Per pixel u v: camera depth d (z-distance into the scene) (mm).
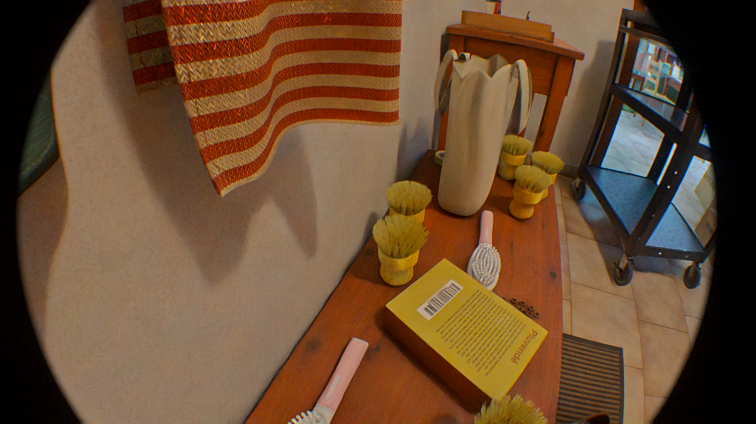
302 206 359
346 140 417
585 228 1274
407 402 340
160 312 198
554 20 1182
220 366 280
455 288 408
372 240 573
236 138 149
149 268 183
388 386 358
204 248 231
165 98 162
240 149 155
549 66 670
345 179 449
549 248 543
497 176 752
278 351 392
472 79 430
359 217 547
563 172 1644
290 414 327
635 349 762
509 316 367
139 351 181
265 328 348
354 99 212
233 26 115
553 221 607
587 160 1372
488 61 618
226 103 133
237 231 264
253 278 304
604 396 660
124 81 131
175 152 182
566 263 1108
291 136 300
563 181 1605
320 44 186
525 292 465
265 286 328
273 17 156
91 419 134
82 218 128
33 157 79
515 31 660
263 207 291
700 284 910
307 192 360
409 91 619
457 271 432
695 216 1326
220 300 263
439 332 356
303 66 194
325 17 173
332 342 409
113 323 158
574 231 1259
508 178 728
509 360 319
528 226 596
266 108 164
